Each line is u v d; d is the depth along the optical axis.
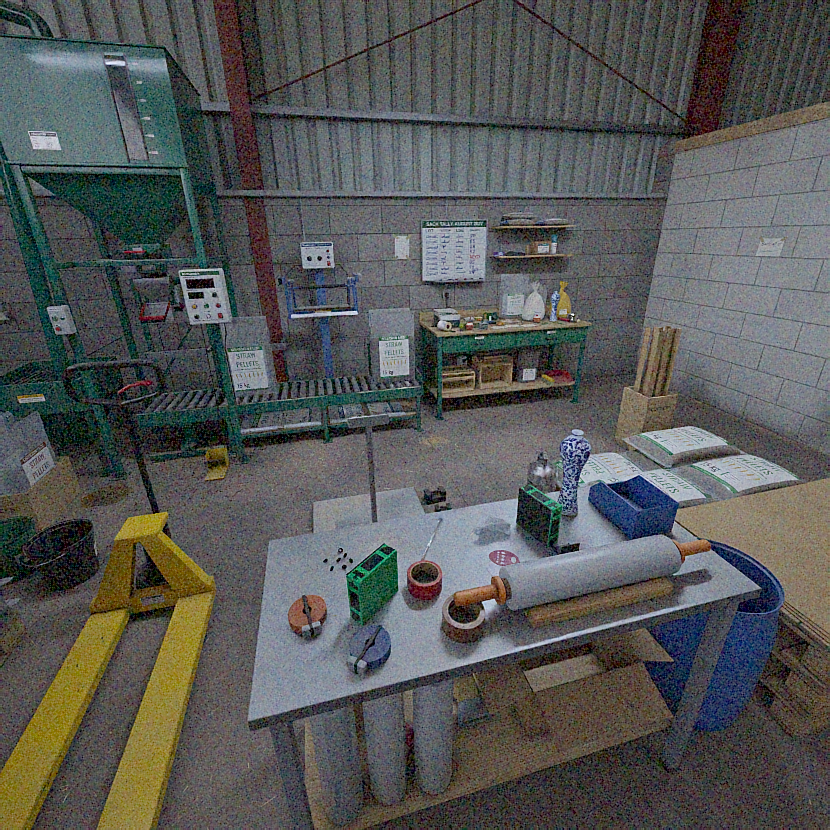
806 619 1.473
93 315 3.723
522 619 1.029
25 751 1.445
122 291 3.710
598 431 3.888
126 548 1.926
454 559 1.223
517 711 1.431
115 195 2.705
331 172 4.028
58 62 2.331
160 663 1.737
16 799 1.321
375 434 3.907
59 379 3.253
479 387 4.364
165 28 3.373
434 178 4.304
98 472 3.347
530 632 0.995
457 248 4.245
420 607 1.067
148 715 1.548
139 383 1.916
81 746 1.532
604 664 1.579
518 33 3.996
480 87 4.073
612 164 4.667
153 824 1.273
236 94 3.402
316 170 4.021
